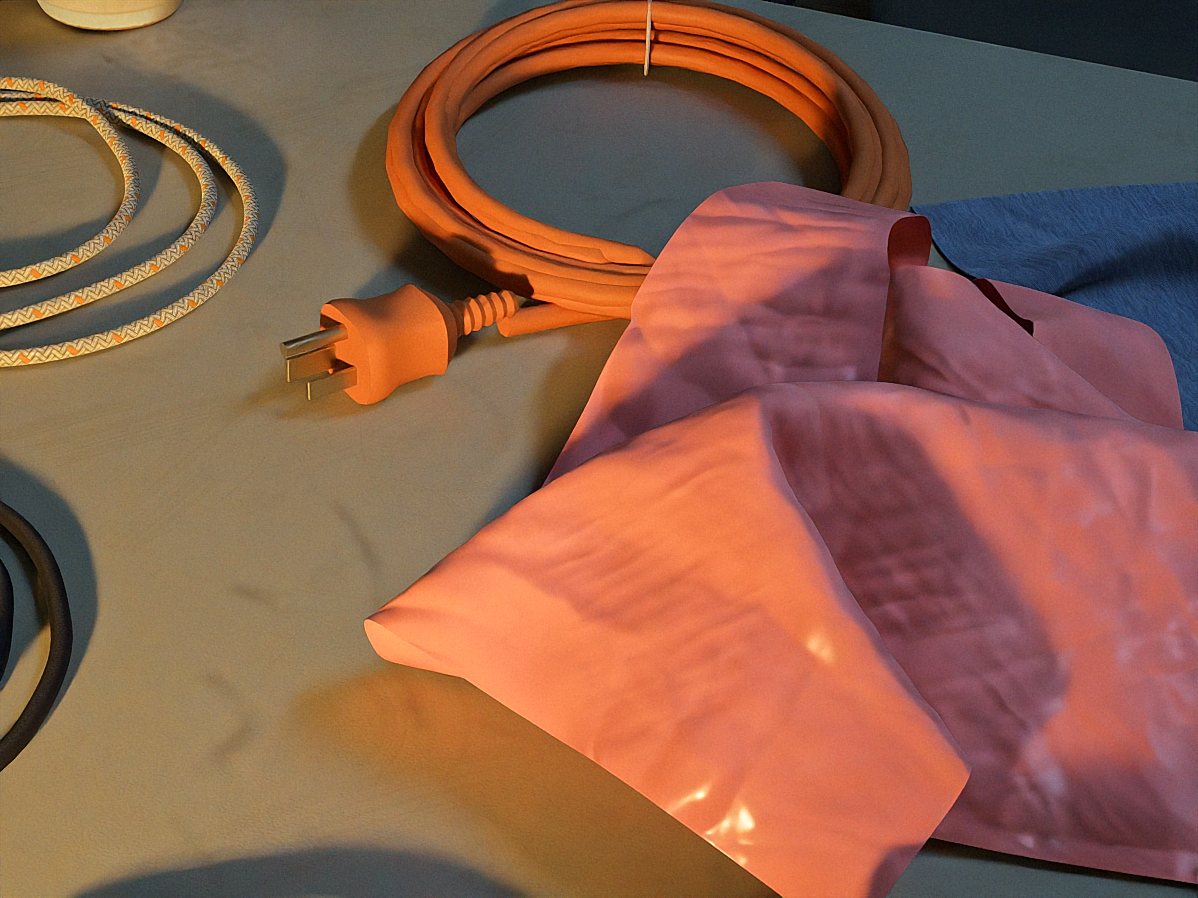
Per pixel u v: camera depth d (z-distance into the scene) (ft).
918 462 2.226
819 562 2.061
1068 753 2.163
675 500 2.125
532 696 2.126
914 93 3.209
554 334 2.749
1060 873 2.131
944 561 2.211
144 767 2.195
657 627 2.100
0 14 3.295
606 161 3.048
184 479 2.522
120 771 2.190
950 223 2.952
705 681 2.059
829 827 2.031
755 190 2.659
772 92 3.139
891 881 2.038
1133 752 2.165
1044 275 2.797
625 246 2.755
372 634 2.260
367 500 2.505
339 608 2.372
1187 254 2.829
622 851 2.134
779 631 2.050
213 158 2.999
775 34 3.115
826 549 2.076
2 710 2.247
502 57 3.078
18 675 2.284
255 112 3.114
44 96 3.087
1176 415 2.594
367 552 2.440
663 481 2.136
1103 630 2.213
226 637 2.334
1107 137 3.135
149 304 2.769
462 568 2.184
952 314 2.376
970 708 2.172
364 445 2.577
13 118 3.082
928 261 2.731
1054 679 2.189
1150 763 2.160
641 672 2.090
